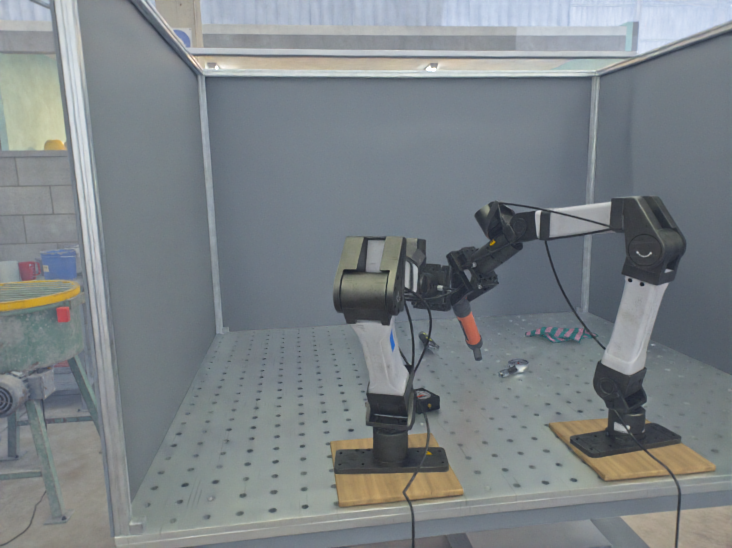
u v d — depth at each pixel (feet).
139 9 3.501
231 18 32.711
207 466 3.270
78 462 9.190
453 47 20.560
